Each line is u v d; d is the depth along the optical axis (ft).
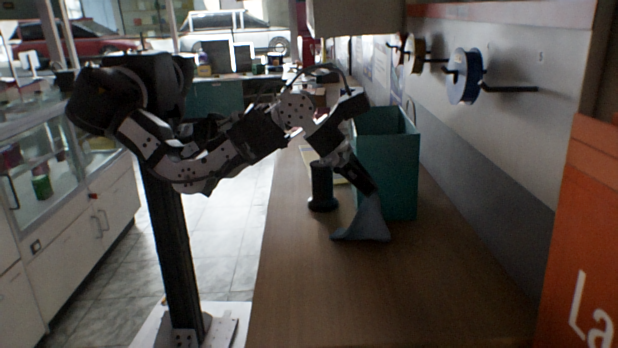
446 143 3.103
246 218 9.555
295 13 18.034
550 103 1.710
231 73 18.478
